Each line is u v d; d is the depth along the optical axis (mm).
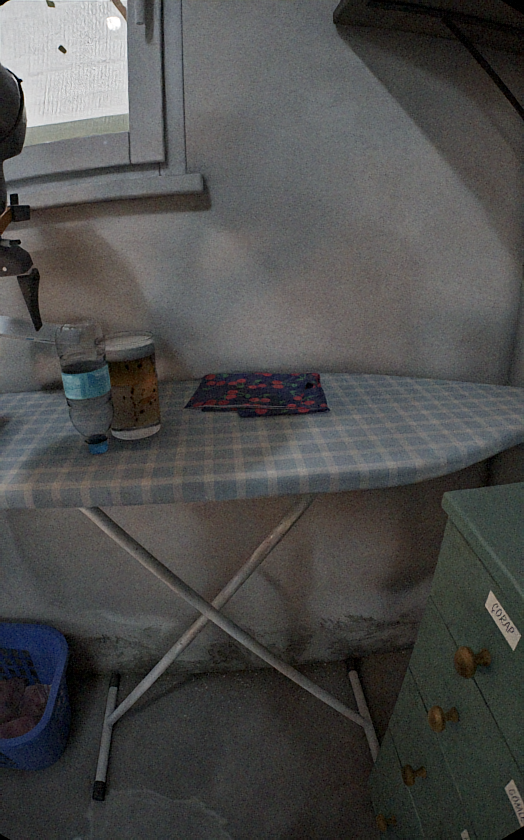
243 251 758
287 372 854
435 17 525
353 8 526
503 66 636
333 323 823
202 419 648
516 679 340
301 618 1128
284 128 677
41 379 819
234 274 773
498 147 702
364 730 999
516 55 625
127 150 716
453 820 414
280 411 656
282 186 718
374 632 1180
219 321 805
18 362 801
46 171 714
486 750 372
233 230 742
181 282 771
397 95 660
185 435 601
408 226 758
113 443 585
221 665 1186
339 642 1184
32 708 1007
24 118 417
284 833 762
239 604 1088
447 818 430
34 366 807
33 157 700
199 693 1128
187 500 501
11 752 783
